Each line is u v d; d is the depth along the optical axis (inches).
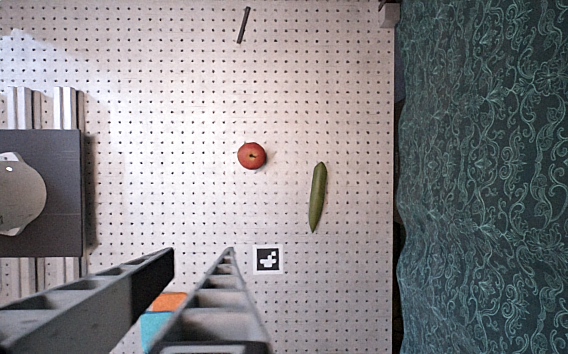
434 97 19.53
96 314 3.55
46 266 24.78
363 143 25.07
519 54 12.54
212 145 24.81
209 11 24.54
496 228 13.46
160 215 24.87
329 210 25.15
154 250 24.93
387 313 25.47
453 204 16.79
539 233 11.20
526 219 11.80
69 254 22.98
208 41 24.59
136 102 24.60
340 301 25.36
